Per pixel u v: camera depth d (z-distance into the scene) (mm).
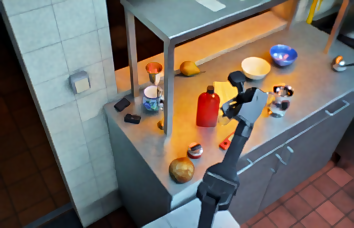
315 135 1890
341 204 2362
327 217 2293
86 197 2022
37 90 1375
